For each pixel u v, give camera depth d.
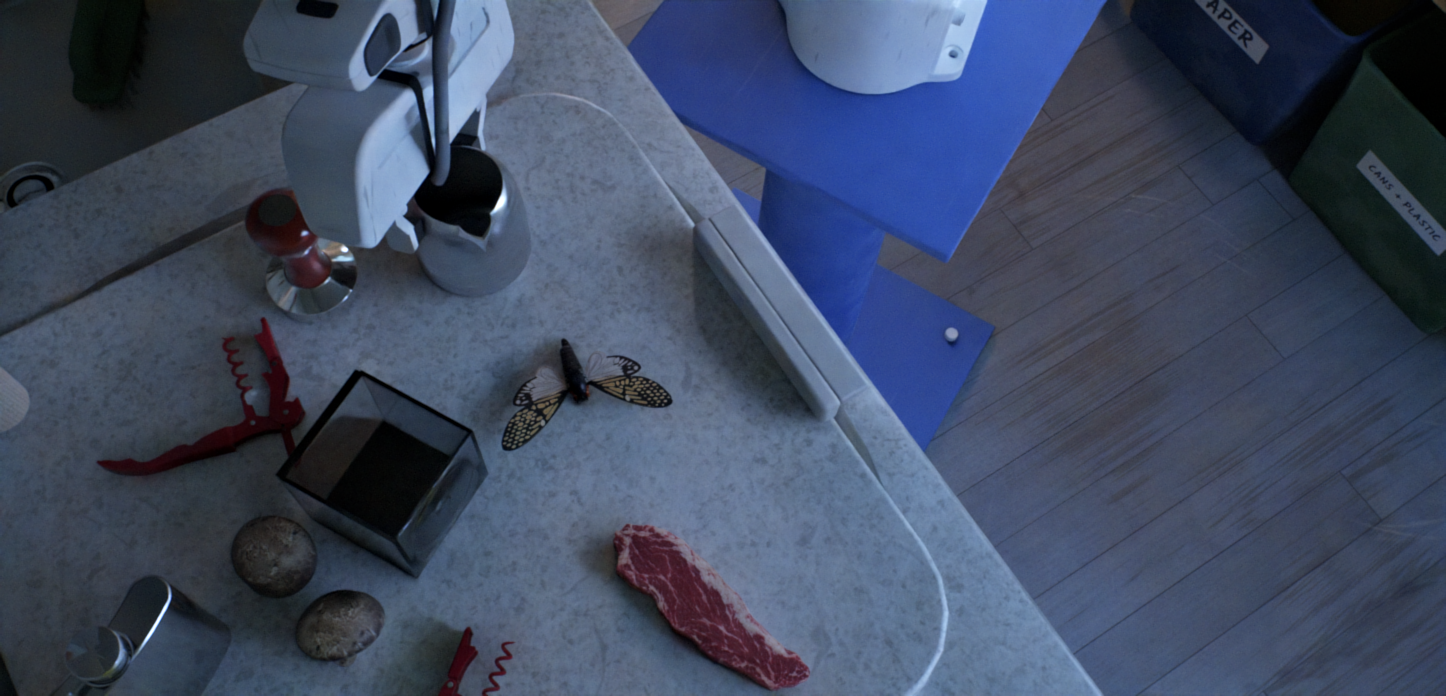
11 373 0.821
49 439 0.804
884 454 0.835
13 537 0.778
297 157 0.688
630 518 0.802
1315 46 1.839
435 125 0.734
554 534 0.795
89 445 0.804
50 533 0.780
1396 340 1.943
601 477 0.812
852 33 1.084
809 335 0.835
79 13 1.298
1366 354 1.931
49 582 0.768
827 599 0.787
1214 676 1.719
